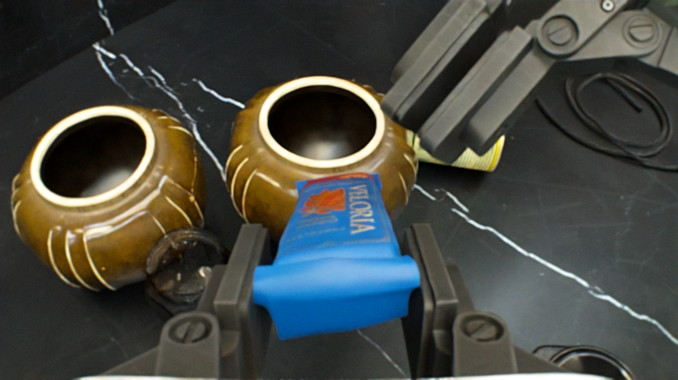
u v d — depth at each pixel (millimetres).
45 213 352
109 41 697
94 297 442
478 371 86
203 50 686
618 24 112
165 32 713
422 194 541
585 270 487
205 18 739
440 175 559
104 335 419
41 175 371
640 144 604
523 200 542
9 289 438
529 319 451
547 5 824
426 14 773
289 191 384
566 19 114
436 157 130
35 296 436
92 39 684
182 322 100
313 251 115
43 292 440
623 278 482
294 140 528
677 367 419
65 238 347
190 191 400
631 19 110
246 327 105
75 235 348
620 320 452
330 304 111
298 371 412
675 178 577
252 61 674
